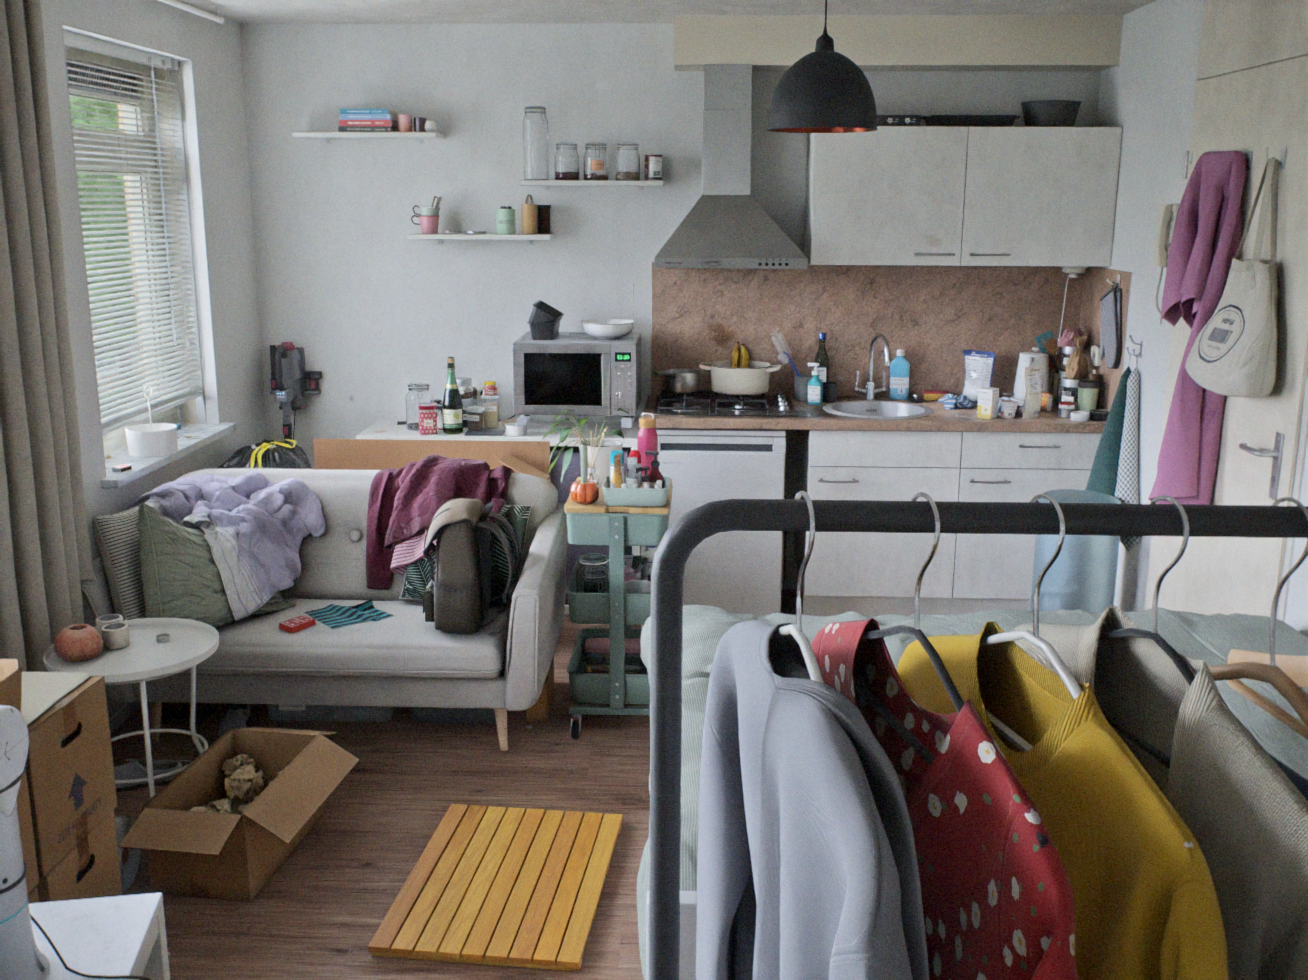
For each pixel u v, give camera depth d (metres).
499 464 4.935
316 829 3.499
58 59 3.743
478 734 4.123
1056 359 5.278
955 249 4.964
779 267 4.855
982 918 0.838
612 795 3.706
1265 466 3.548
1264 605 3.543
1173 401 3.831
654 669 0.957
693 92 5.196
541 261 5.377
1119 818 0.828
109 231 4.229
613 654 4.040
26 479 3.323
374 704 3.903
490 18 5.018
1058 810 0.889
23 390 3.301
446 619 3.777
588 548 5.267
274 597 4.020
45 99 3.411
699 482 4.980
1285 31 3.459
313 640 3.786
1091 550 4.453
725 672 1.160
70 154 3.821
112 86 4.481
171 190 4.828
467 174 5.306
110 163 4.400
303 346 5.500
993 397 4.908
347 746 4.028
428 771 3.855
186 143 4.787
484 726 4.185
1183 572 4.135
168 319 4.930
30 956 1.780
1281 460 3.451
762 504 0.925
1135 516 0.913
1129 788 0.821
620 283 5.386
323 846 3.408
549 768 3.879
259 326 5.483
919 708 0.974
